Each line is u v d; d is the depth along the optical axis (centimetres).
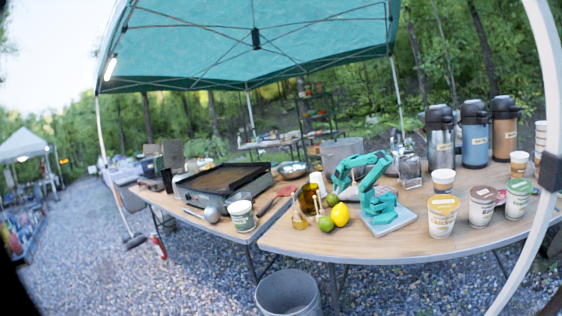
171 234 165.8
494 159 66.3
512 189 29.9
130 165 266.9
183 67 231.7
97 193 302.4
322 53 316.1
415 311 58.4
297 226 59.6
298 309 77.4
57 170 333.2
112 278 65.5
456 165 79.0
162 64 196.1
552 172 10.4
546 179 11.5
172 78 231.8
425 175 80.0
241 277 109.0
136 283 72.8
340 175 61.7
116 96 980.6
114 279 65.4
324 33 269.8
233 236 58.6
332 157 92.5
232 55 290.4
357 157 59.9
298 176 112.4
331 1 186.2
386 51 285.0
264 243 53.7
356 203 71.7
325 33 269.8
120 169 252.9
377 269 101.7
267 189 104.4
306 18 244.3
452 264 80.1
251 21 249.2
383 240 45.6
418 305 61.6
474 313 37.4
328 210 70.6
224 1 189.5
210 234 171.1
